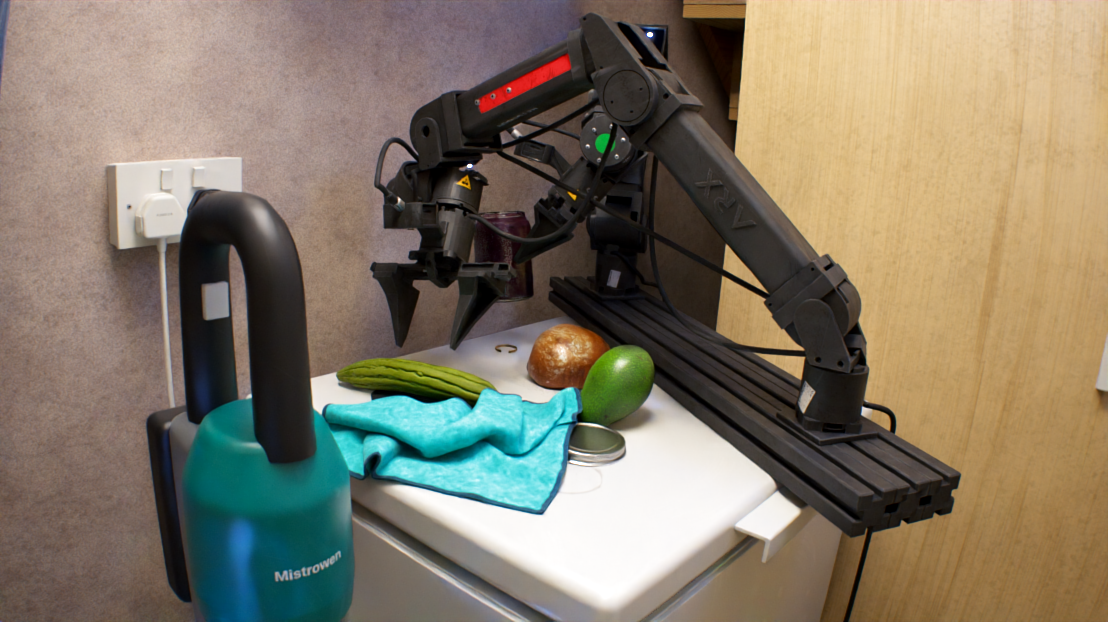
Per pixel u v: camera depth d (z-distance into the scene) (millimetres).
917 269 856
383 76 985
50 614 756
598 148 909
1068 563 764
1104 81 680
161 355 828
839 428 678
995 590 828
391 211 786
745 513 643
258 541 396
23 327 696
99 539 797
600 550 560
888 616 927
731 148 1725
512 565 555
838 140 896
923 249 848
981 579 839
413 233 1081
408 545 649
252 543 396
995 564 826
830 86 891
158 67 755
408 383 807
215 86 812
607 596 508
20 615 726
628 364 767
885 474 609
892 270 876
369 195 1010
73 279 731
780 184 956
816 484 638
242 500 392
